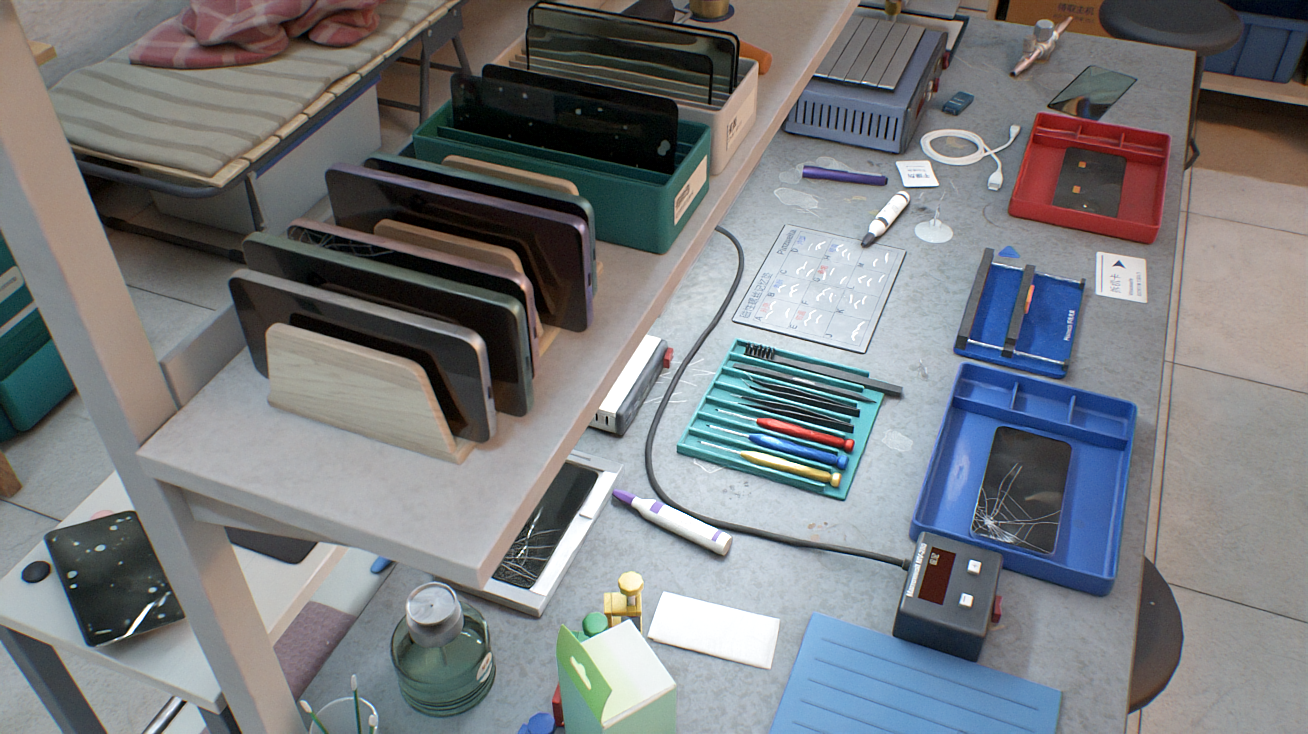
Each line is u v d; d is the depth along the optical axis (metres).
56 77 2.646
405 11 2.896
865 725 0.841
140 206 2.794
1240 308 2.459
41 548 0.879
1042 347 1.162
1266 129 3.038
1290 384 2.274
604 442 1.074
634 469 1.047
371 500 0.556
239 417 0.601
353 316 0.546
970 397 1.113
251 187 2.454
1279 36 2.788
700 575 0.954
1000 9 3.161
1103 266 1.278
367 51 2.725
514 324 0.542
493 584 0.934
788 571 0.957
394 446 0.584
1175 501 2.041
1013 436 1.059
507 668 0.887
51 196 0.496
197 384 0.615
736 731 0.844
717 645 0.899
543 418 0.598
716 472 1.044
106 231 2.713
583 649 0.686
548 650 0.899
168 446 0.585
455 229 0.623
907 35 1.537
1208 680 1.762
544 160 0.715
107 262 0.536
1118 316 1.211
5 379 2.090
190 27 2.721
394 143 3.015
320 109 2.564
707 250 1.308
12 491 2.066
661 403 1.105
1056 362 1.135
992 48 1.693
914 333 1.192
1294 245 2.635
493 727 0.848
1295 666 1.780
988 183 1.404
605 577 0.953
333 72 2.624
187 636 0.817
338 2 2.669
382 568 1.233
